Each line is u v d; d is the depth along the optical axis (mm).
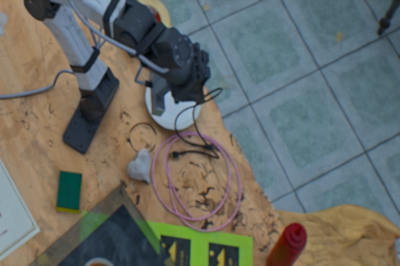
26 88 2171
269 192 2866
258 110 2993
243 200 2047
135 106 2150
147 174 2041
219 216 2030
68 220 2025
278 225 2021
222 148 2100
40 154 2095
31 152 2097
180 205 2041
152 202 2044
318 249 2383
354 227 2447
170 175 2073
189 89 1805
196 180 2068
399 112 2991
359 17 3153
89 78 1980
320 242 2394
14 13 2263
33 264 1980
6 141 2109
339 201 2853
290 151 2928
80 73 1991
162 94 1860
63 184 2037
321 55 3086
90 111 2050
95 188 2058
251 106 3000
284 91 3024
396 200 2855
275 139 2947
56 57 2208
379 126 2969
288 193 2865
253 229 2017
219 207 2035
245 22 3143
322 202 2852
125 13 1762
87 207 2038
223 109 2994
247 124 2970
